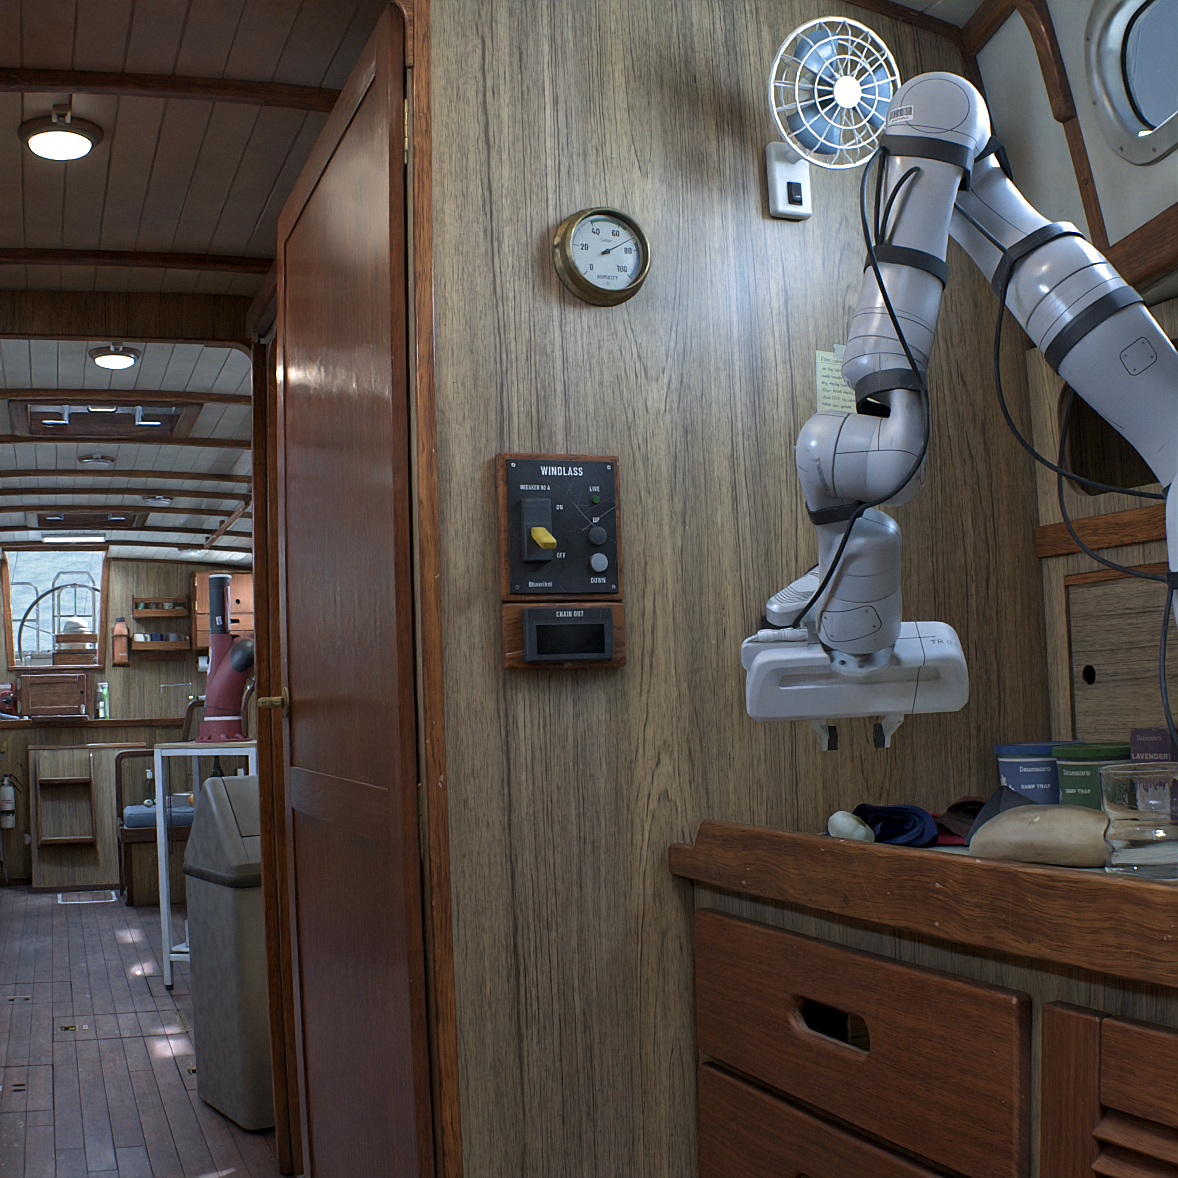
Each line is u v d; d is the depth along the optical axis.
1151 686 1.501
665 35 1.548
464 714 1.392
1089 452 1.724
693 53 1.559
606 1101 1.411
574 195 1.487
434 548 1.387
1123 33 1.392
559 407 1.458
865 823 1.389
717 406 1.528
